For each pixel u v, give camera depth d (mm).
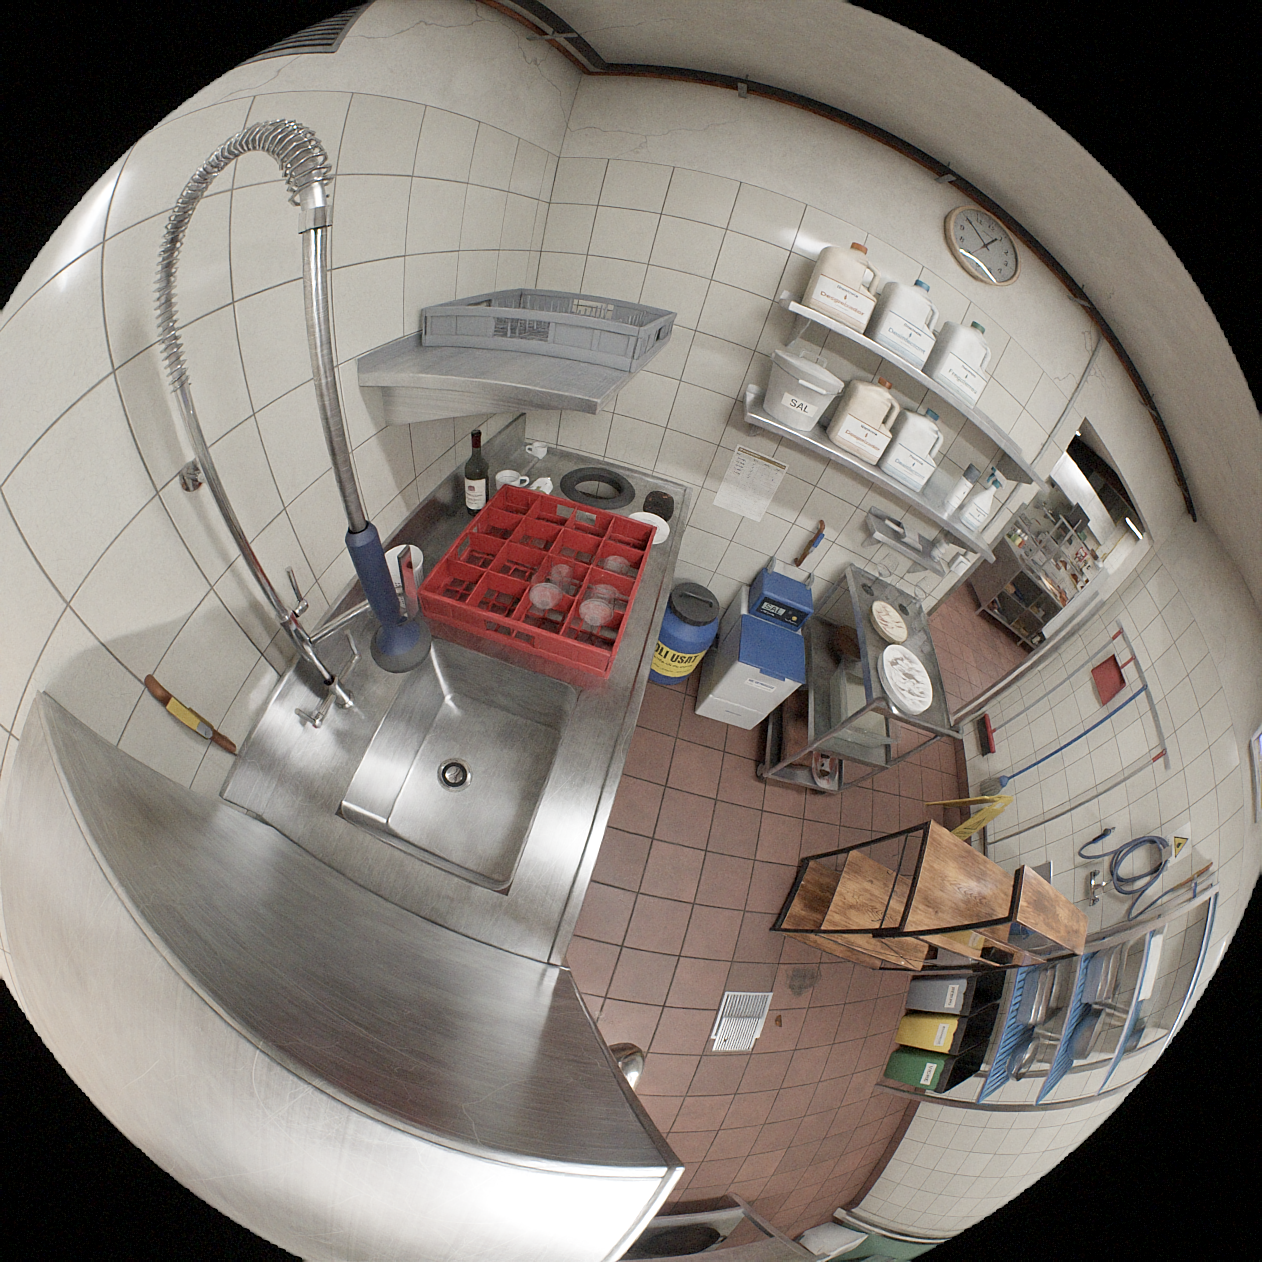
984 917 702
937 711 1131
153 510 249
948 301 542
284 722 659
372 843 642
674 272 838
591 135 423
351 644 770
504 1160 55
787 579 1652
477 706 1139
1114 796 604
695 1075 914
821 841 1647
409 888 611
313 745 720
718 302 890
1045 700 1347
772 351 972
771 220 591
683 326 993
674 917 1380
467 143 272
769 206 550
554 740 1125
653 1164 61
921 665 1172
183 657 373
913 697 1095
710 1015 1112
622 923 1341
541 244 812
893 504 1233
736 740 1906
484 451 1210
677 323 989
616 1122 106
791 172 413
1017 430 727
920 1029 826
